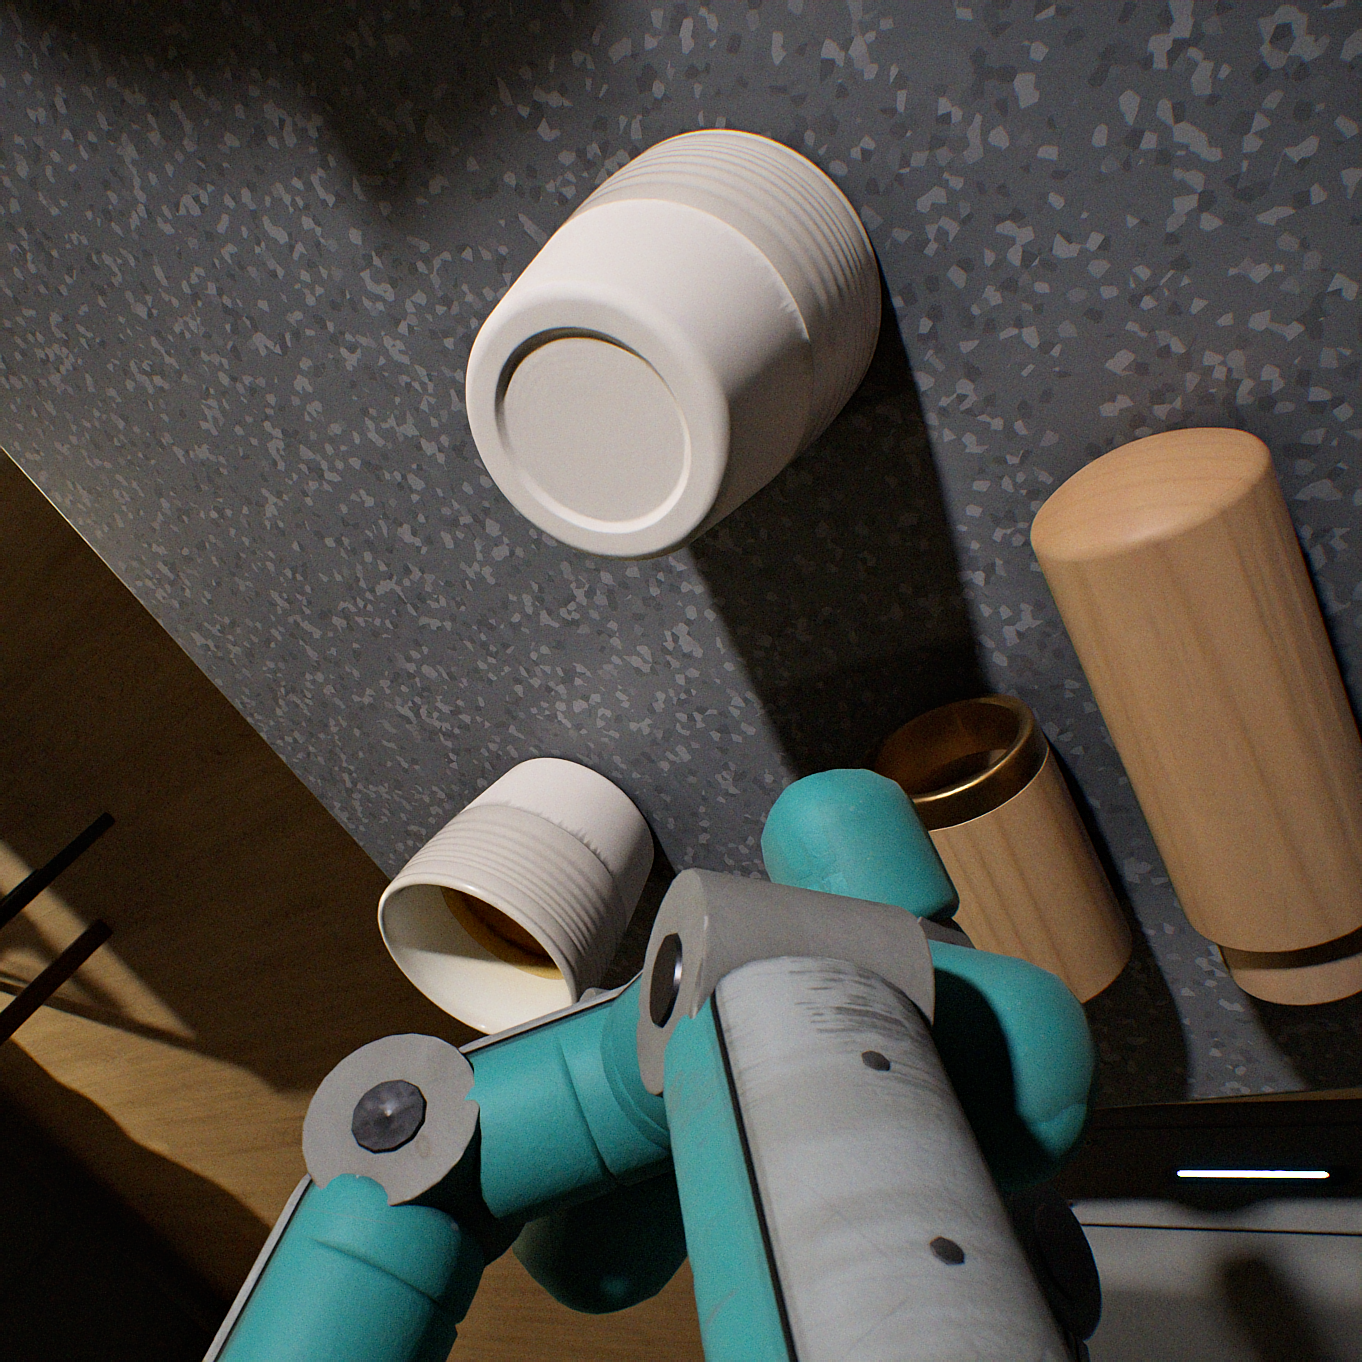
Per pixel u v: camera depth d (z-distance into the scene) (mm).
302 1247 138
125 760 2385
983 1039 130
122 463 390
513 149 267
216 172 306
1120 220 223
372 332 314
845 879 195
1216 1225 425
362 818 451
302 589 388
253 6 274
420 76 266
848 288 236
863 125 232
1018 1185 133
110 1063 3454
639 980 138
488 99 263
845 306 236
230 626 417
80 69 306
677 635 330
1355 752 239
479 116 266
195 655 436
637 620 333
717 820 366
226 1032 2959
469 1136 141
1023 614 279
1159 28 203
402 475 339
